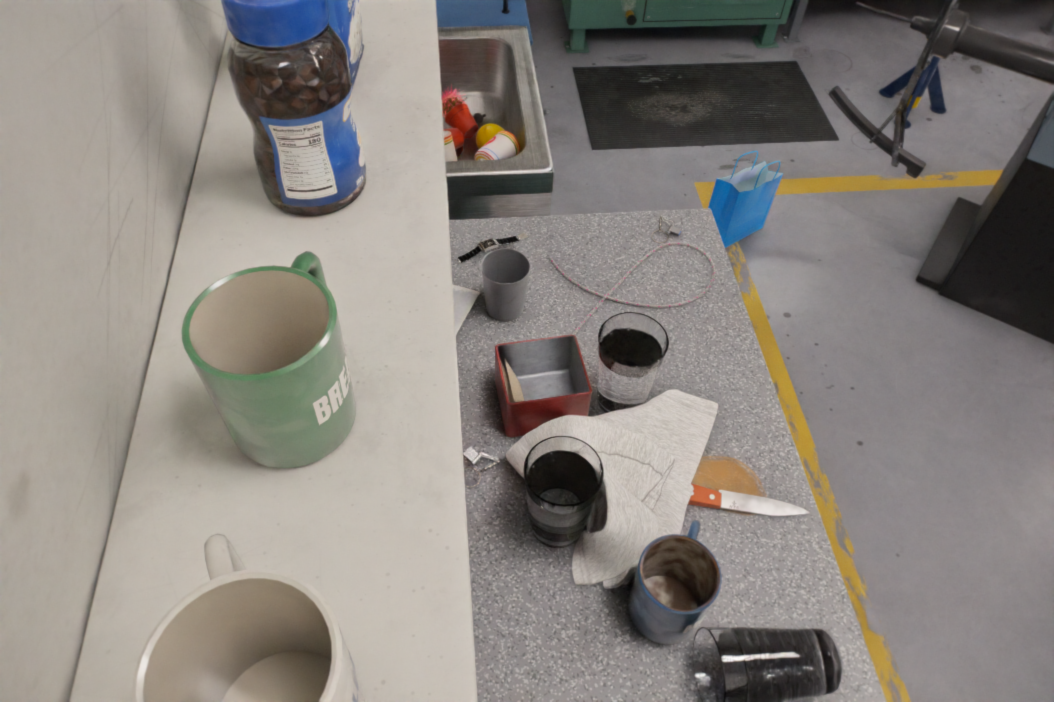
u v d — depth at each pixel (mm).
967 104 2986
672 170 2691
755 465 950
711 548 883
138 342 514
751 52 3155
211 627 354
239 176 637
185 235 594
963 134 2870
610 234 1186
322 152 571
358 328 545
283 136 552
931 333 2282
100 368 457
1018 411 2124
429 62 745
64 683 396
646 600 758
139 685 309
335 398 452
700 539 889
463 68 1640
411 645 415
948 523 1914
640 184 2641
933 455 2030
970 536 1894
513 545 877
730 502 912
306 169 574
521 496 914
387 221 611
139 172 533
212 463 477
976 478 1993
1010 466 2018
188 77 649
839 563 1840
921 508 1936
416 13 797
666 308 1099
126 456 485
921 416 2103
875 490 1962
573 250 1162
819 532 899
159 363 521
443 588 435
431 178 644
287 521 456
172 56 613
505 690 783
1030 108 2983
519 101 1471
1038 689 1682
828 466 2000
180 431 490
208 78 705
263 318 474
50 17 424
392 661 410
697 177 2673
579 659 804
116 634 414
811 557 880
